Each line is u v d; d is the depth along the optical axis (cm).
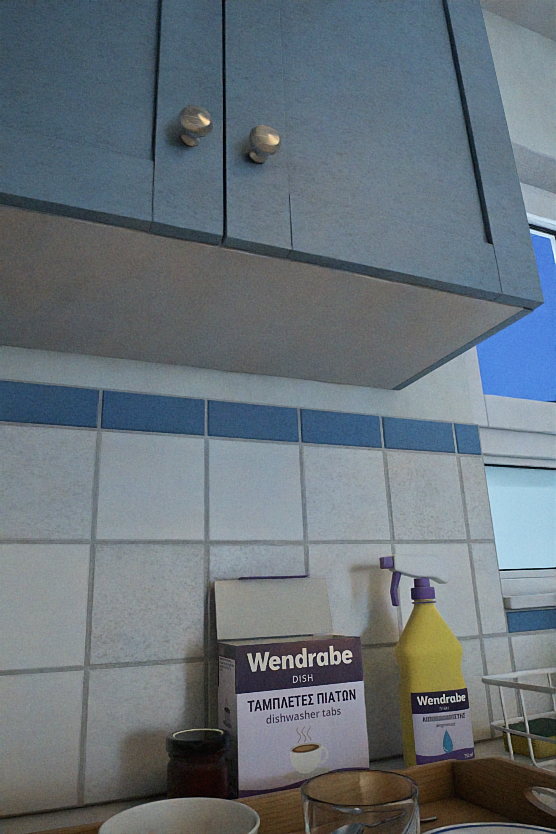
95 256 58.5
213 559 78.9
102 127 55.6
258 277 63.7
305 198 61.8
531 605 95.7
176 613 75.0
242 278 63.7
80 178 52.2
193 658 74.3
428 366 90.6
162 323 73.2
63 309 68.7
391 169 69.6
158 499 78.5
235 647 66.7
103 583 72.7
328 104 68.8
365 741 69.0
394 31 78.5
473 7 87.0
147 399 82.1
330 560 85.6
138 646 72.0
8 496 71.4
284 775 64.3
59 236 55.0
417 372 92.9
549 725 80.9
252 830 40.7
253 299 68.3
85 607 71.0
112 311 69.7
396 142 71.5
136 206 53.5
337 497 89.1
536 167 146.0
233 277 63.4
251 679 66.1
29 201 50.2
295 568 83.1
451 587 92.2
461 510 97.5
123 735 68.4
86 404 78.6
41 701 66.2
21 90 53.4
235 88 62.8
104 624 71.3
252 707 65.2
